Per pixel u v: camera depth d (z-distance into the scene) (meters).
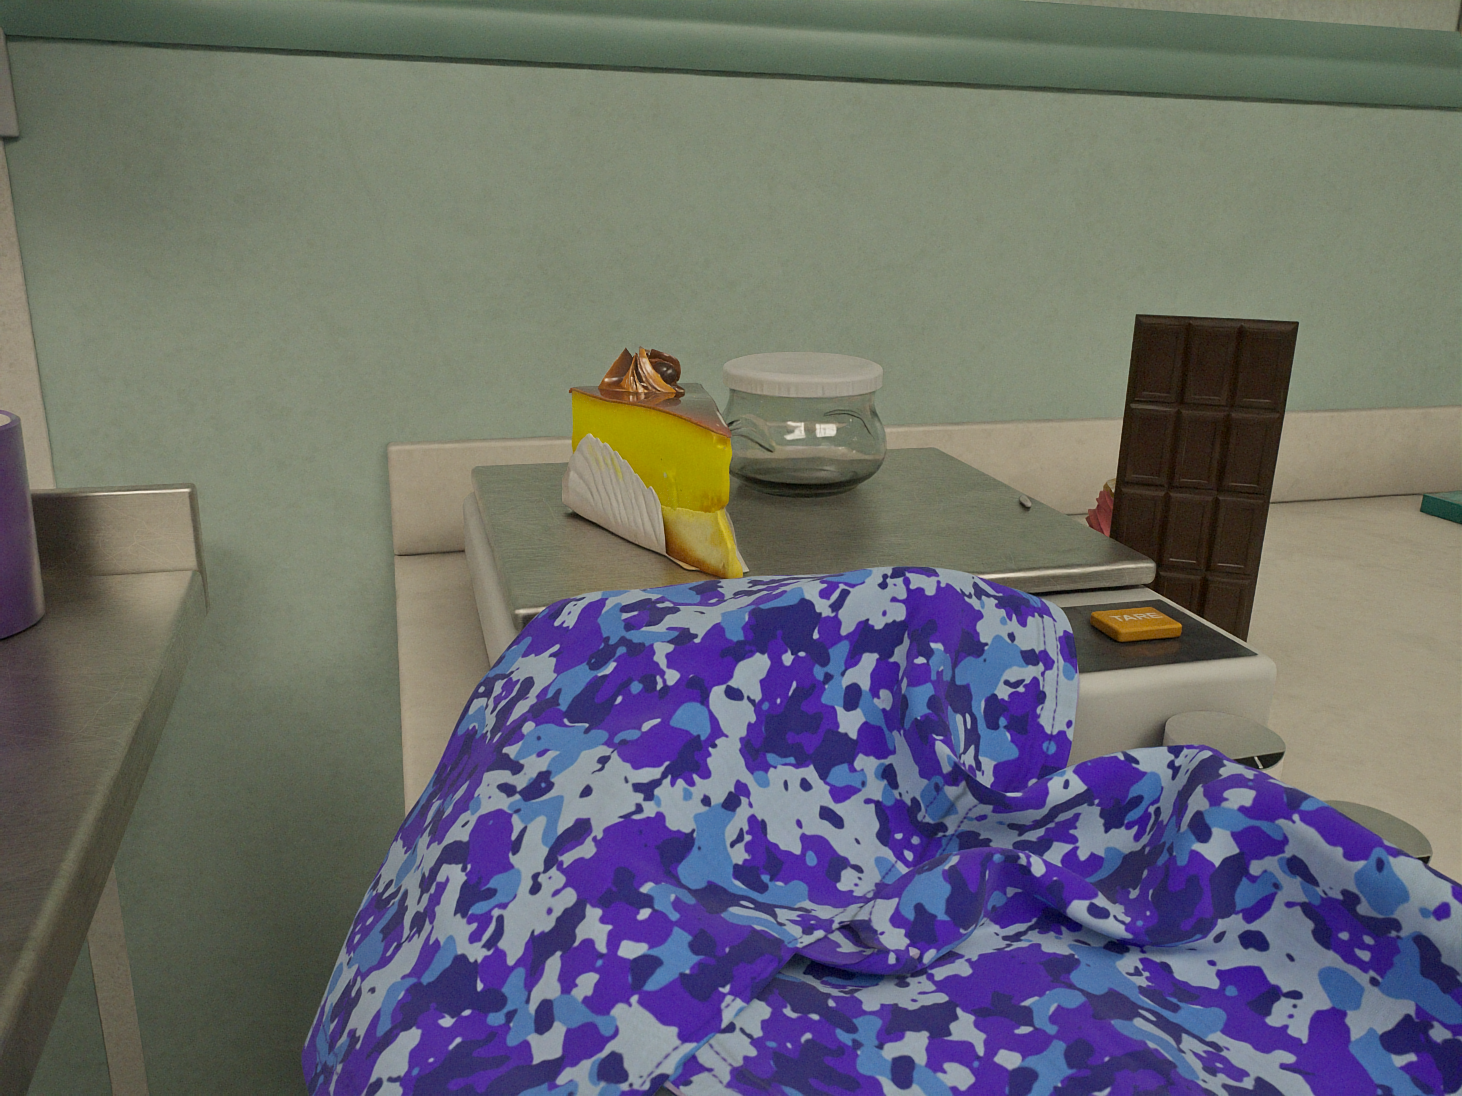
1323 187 0.852
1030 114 0.774
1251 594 0.598
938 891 0.354
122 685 0.498
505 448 0.729
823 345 0.783
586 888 0.337
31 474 0.672
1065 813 0.385
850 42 0.721
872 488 0.644
